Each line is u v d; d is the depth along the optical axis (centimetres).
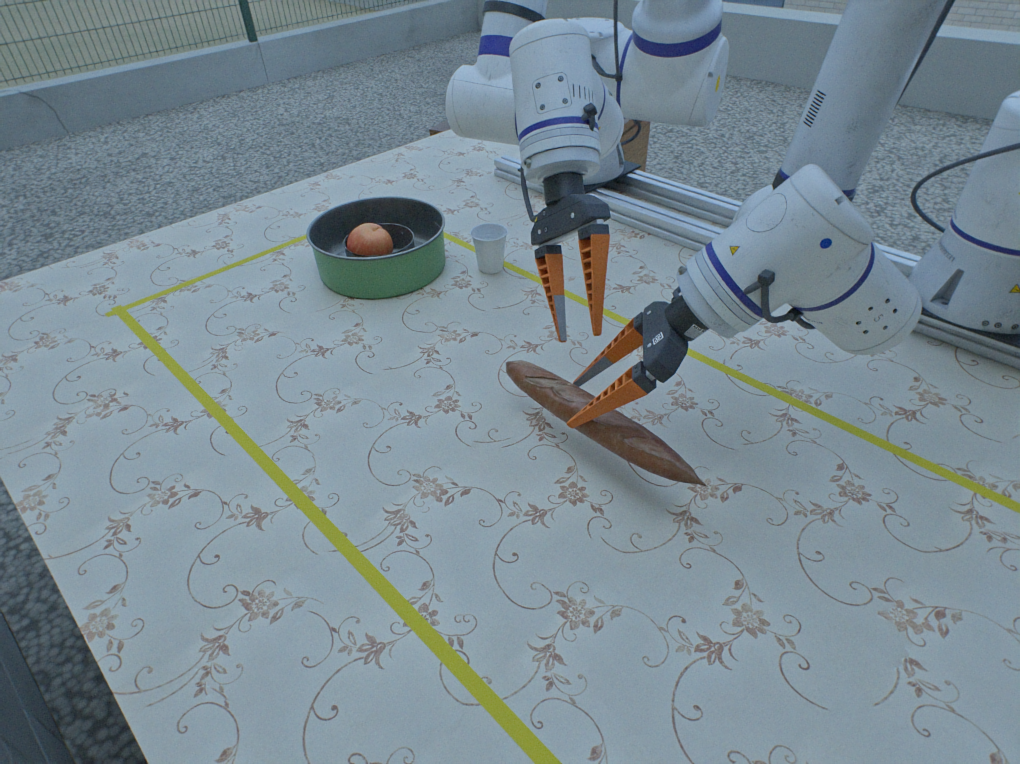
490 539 76.5
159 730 61.5
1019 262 91.3
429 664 65.2
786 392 94.5
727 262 66.7
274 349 107.1
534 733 59.9
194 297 120.4
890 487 80.5
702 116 125.0
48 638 168.0
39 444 91.7
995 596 69.0
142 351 107.9
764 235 64.4
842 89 69.7
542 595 70.6
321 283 122.8
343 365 103.2
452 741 59.6
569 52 77.5
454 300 116.7
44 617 172.7
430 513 79.8
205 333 111.3
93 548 77.7
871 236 62.9
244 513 80.9
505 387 97.6
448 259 128.2
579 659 65.1
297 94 525.6
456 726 60.6
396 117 474.7
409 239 127.4
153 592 72.8
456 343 106.6
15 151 442.4
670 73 120.5
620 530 76.8
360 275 114.3
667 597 70.0
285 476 85.3
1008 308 93.9
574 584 71.5
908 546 73.9
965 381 95.0
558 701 62.0
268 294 120.4
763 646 65.5
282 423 93.2
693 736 59.3
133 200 376.1
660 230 130.9
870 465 83.3
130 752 146.2
